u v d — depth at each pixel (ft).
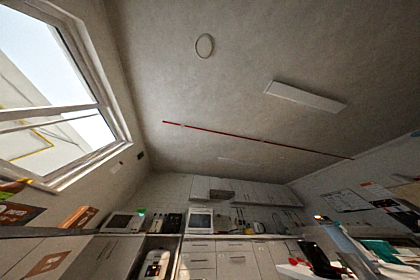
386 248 1.937
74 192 2.821
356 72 3.184
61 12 1.879
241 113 4.327
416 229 3.934
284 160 7.097
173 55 2.924
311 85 3.478
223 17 2.396
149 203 6.118
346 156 6.649
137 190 6.628
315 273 1.275
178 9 2.317
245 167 7.923
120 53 2.903
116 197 4.750
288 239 4.802
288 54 2.881
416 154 4.768
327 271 1.238
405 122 4.584
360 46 2.742
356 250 1.519
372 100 3.846
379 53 2.844
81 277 2.911
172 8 2.307
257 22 2.448
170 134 5.310
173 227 4.729
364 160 6.148
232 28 2.524
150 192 6.715
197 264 3.442
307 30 2.536
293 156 6.714
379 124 4.683
